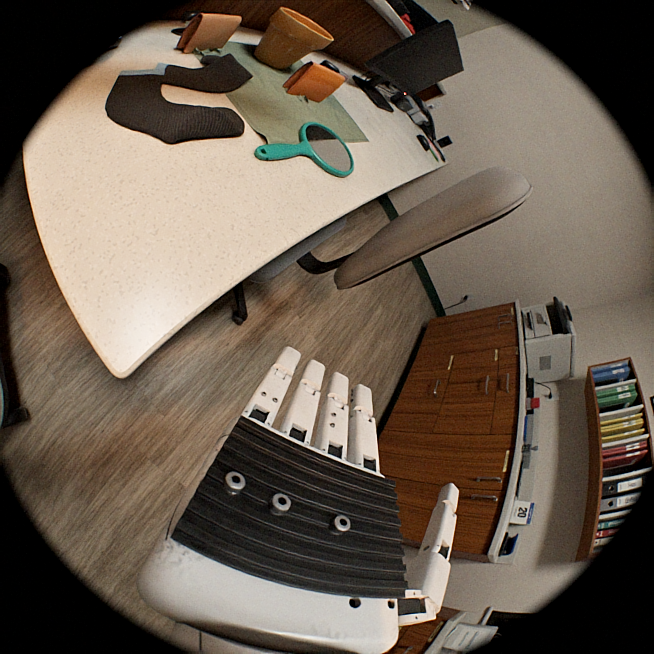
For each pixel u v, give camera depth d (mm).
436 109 1246
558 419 1021
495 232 1634
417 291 2207
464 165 1444
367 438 130
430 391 1404
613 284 1088
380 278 1787
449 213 298
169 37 142
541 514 668
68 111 77
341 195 367
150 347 162
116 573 330
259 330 1055
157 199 173
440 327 1876
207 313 902
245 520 53
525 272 1655
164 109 166
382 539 64
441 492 142
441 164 1173
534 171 1131
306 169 320
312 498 69
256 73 275
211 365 882
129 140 145
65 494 345
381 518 72
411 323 2012
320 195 331
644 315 774
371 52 598
